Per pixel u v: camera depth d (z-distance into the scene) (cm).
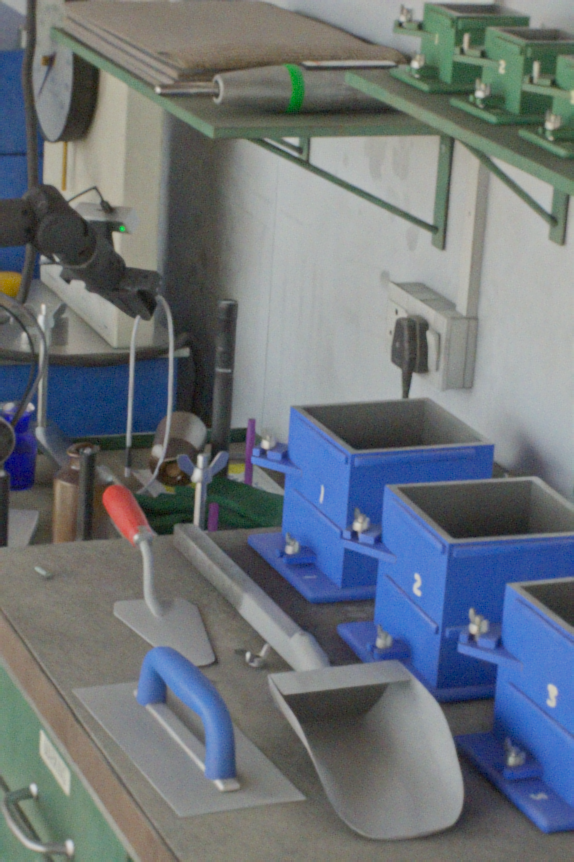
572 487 278.0
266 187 358.8
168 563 279.5
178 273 396.0
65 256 313.5
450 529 262.1
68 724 241.1
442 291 306.3
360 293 329.7
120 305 326.2
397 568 256.7
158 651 238.4
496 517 263.4
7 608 264.4
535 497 262.9
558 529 258.0
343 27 330.0
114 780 228.3
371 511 270.8
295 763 233.6
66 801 250.2
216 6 336.1
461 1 297.0
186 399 395.9
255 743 237.1
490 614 248.0
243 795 226.5
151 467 341.1
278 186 354.5
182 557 281.5
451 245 303.3
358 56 303.9
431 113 253.4
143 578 274.8
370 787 227.6
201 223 384.9
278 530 291.6
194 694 230.1
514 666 233.4
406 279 315.9
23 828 251.8
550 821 223.1
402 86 265.7
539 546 246.8
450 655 248.0
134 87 304.7
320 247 341.4
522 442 288.7
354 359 332.7
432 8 267.4
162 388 367.2
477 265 295.7
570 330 276.4
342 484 270.2
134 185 356.0
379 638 254.5
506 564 246.8
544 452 283.8
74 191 376.0
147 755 233.0
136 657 254.4
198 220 386.1
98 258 315.4
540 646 229.5
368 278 327.0
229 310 338.9
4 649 261.6
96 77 361.0
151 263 360.6
